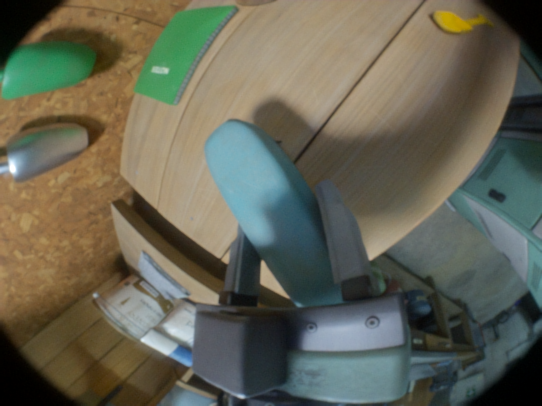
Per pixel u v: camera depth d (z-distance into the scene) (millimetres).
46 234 174
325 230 83
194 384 214
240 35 135
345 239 73
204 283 293
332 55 123
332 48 118
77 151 172
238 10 110
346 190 185
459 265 809
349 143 163
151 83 193
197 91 189
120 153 311
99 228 367
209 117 201
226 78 170
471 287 791
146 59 173
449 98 96
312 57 131
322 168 184
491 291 663
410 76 104
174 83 181
